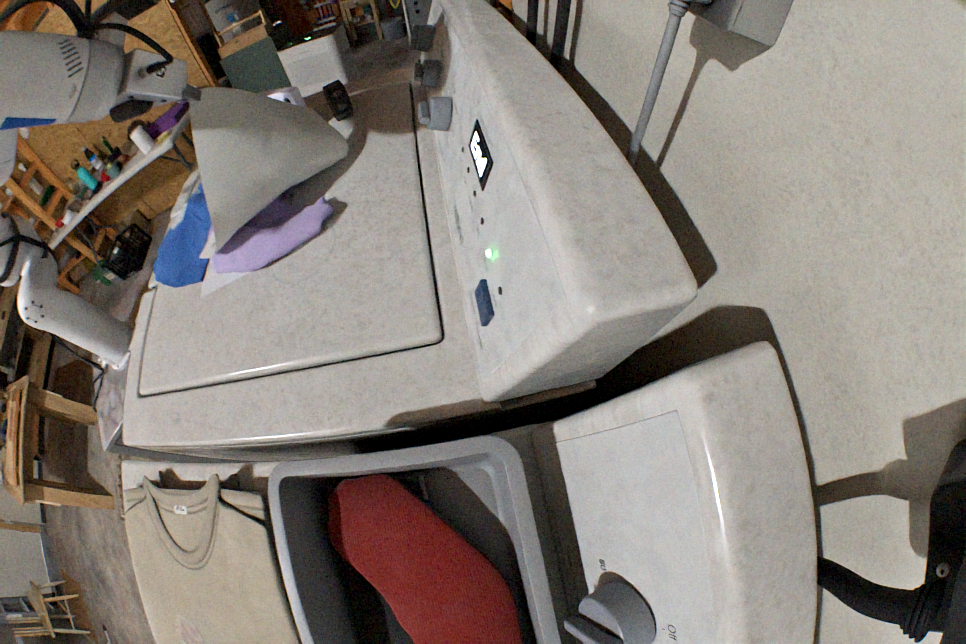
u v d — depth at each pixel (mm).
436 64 340
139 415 271
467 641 168
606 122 340
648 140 274
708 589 86
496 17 277
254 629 159
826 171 103
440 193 378
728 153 179
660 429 127
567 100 188
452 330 307
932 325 51
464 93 258
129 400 279
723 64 145
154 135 962
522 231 175
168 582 163
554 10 342
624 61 256
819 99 87
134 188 1455
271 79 1461
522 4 437
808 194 122
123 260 1405
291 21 2309
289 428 272
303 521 195
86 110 85
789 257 151
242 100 280
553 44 319
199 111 240
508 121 183
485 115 213
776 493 89
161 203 1717
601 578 160
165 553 180
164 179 1557
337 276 337
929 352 53
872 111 57
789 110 112
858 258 96
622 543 146
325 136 376
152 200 1644
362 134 443
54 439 981
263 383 290
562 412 908
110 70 84
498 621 179
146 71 115
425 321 312
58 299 243
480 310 240
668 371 336
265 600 174
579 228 142
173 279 350
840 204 101
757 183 162
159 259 355
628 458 147
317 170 379
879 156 64
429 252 352
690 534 103
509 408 306
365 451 557
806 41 74
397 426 278
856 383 104
